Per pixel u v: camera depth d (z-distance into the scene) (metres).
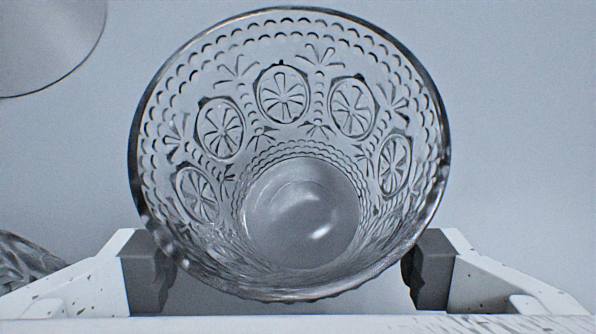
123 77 0.222
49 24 0.198
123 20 0.237
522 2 0.225
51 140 0.210
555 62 0.209
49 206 0.197
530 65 0.210
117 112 0.214
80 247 0.188
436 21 0.224
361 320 0.064
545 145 0.193
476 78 0.209
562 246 0.175
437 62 0.214
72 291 0.087
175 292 0.178
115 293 0.097
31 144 0.210
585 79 0.205
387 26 0.224
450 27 0.222
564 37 0.215
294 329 0.062
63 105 0.218
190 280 0.179
